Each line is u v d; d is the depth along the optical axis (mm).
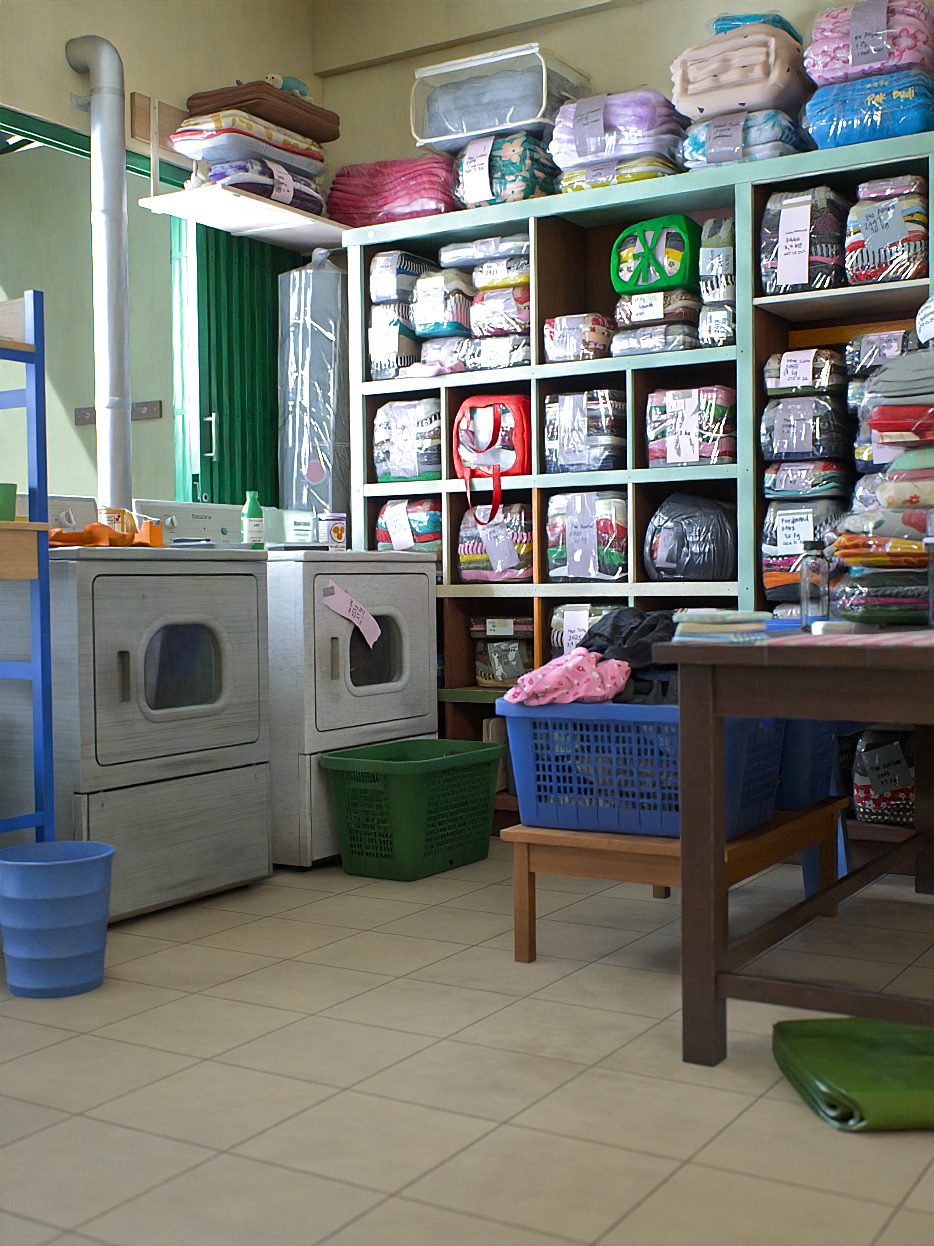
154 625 3578
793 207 4097
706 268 4248
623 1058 2518
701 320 4261
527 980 3015
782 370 4126
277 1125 2228
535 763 3135
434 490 4750
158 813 3600
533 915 3159
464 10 5004
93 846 3113
